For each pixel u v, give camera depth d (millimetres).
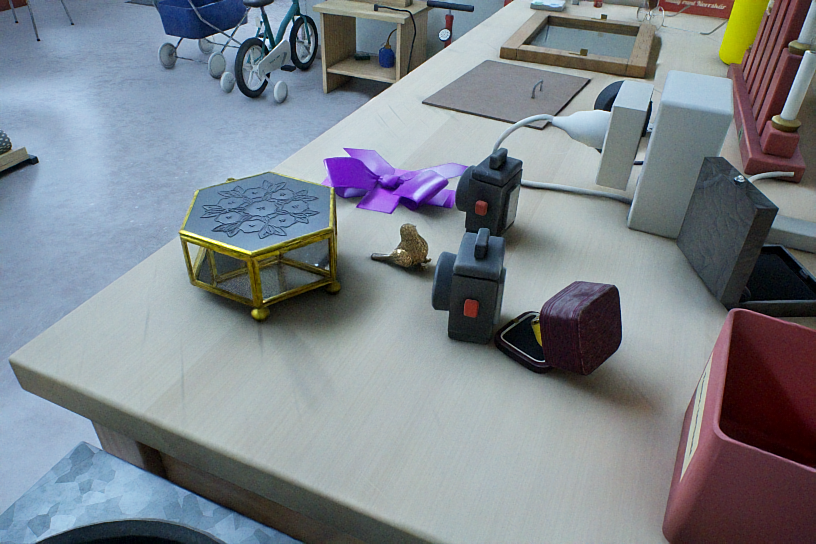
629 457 375
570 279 526
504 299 501
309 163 694
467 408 404
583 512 344
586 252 561
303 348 447
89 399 408
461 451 376
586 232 590
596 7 1392
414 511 342
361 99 3335
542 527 336
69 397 420
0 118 3000
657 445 384
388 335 461
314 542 471
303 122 3051
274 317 474
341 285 510
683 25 1282
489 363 439
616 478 363
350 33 3457
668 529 324
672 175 551
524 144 754
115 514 378
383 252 552
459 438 384
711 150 526
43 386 428
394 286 511
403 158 712
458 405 406
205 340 450
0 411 1504
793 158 693
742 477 281
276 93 3195
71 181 2486
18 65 3669
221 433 382
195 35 3401
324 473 360
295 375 424
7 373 1609
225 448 373
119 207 2327
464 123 803
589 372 402
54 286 1919
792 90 667
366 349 448
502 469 366
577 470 367
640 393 419
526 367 435
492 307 432
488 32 1183
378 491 351
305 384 418
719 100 525
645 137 784
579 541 329
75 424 1479
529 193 651
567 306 393
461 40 1130
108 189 2439
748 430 390
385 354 444
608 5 1415
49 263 2018
